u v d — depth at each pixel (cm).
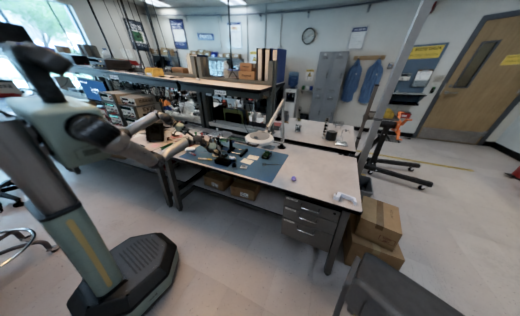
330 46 425.5
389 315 69.6
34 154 78.7
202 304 134.6
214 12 498.1
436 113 406.2
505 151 374.2
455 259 176.5
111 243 175.7
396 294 104.4
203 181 228.2
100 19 500.7
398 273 116.2
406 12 363.7
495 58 352.0
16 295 146.8
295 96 467.0
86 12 478.6
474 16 342.0
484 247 190.6
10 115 78.2
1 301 144.9
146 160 101.1
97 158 91.9
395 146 392.8
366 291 74.9
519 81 355.2
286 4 426.9
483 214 229.0
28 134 77.6
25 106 77.2
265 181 132.4
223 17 493.7
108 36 517.8
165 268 134.9
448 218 218.9
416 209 227.8
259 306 134.0
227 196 204.8
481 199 252.4
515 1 326.7
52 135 76.9
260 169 146.7
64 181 91.0
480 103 379.6
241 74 205.0
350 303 89.5
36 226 195.1
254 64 202.0
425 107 409.0
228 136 208.1
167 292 141.0
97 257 106.8
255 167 149.2
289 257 164.9
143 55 599.8
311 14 416.0
